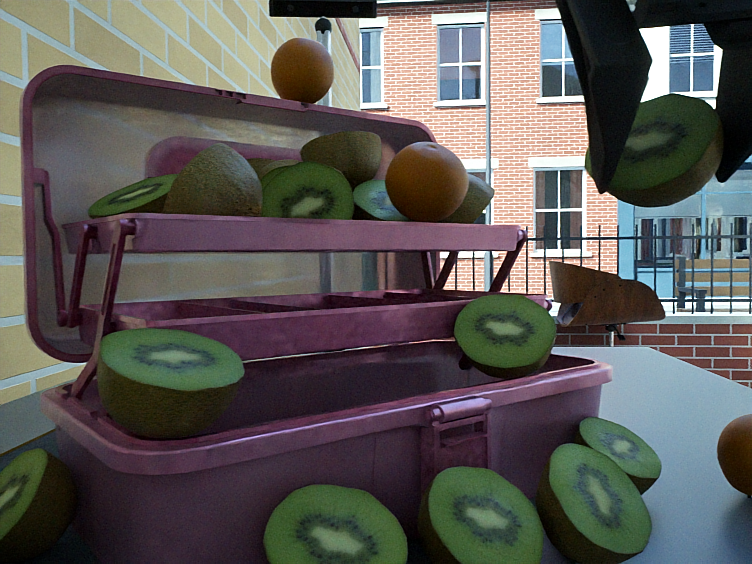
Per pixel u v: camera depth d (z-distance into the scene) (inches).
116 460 10.34
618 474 13.40
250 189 13.93
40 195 17.35
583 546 12.04
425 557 13.02
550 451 16.23
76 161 17.87
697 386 29.76
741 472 15.57
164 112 19.12
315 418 11.92
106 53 42.04
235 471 10.93
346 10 41.55
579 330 173.42
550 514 12.55
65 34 37.49
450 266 21.60
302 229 14.57
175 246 12.89
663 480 17.46
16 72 33.15
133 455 10.16
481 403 13.65
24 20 33.84
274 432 11.12
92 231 14.28
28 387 33.90
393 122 21.84
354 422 12.08
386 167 24.38
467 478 12.33
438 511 11.58
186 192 13.36
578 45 11.31
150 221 12.51
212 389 10.28
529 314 15.57
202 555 10.75
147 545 10.58
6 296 32.24
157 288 49.24
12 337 32.67
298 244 14.58
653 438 21.42
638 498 13.08
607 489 12.95
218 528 10.87
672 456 19.51
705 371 33.53
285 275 89.73
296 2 41.11
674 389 29.13
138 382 9.75
